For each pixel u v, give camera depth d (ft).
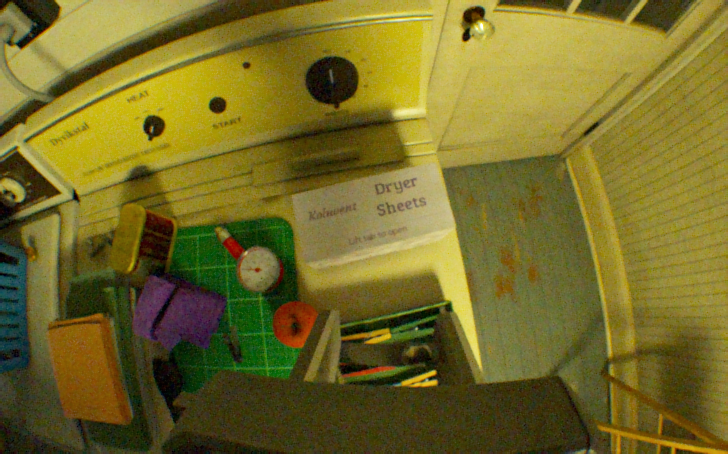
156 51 1.052
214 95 1.248
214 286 1.394
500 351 4.134
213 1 1.323
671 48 1.921
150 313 1.181
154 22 1.302
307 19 1.058
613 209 3.884
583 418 0.178
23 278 1.264
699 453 1.355
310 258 1.107
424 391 0.226
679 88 2.225
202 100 1.253
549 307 4.258
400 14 1.076
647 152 3.004
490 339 4.176
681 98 2.241
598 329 4.156
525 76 2.579
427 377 1.304
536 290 4.318
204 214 1.483
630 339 3.577
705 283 2.264
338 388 0.231
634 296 3.557
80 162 1.310
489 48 2.126
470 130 3.603
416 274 1.418
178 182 1.523
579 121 3.571
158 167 1.509
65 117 1.029
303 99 1.382
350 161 1.512
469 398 0.215
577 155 4.456
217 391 0.215
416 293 1.400
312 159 1.431
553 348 4.118
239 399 0.210
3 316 1.022
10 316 1.085
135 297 1.344
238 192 1.506
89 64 1.353
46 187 1.356
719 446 1.103
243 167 1.535
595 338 4.125
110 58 1.398
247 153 1.552
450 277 1.414
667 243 2.875
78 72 1.362
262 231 1.451
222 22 1.491
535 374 4.040
